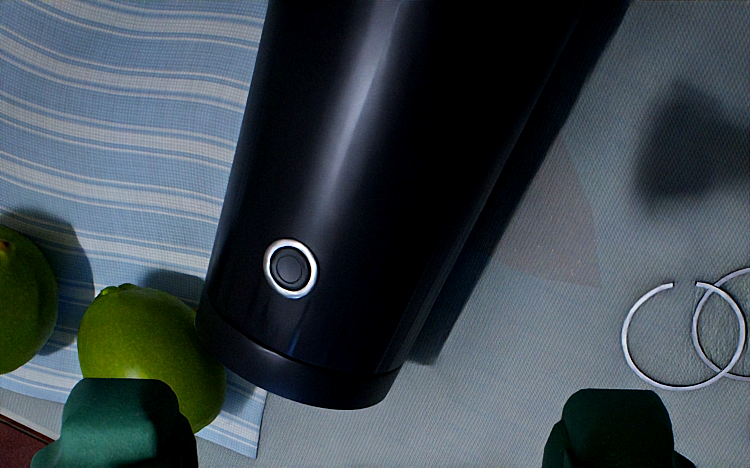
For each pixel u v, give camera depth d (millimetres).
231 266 352
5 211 456
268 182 330
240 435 469
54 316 442
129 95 421
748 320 393
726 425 411
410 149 313
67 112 431
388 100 304
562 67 376
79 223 449
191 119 418
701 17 360
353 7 295
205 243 437
